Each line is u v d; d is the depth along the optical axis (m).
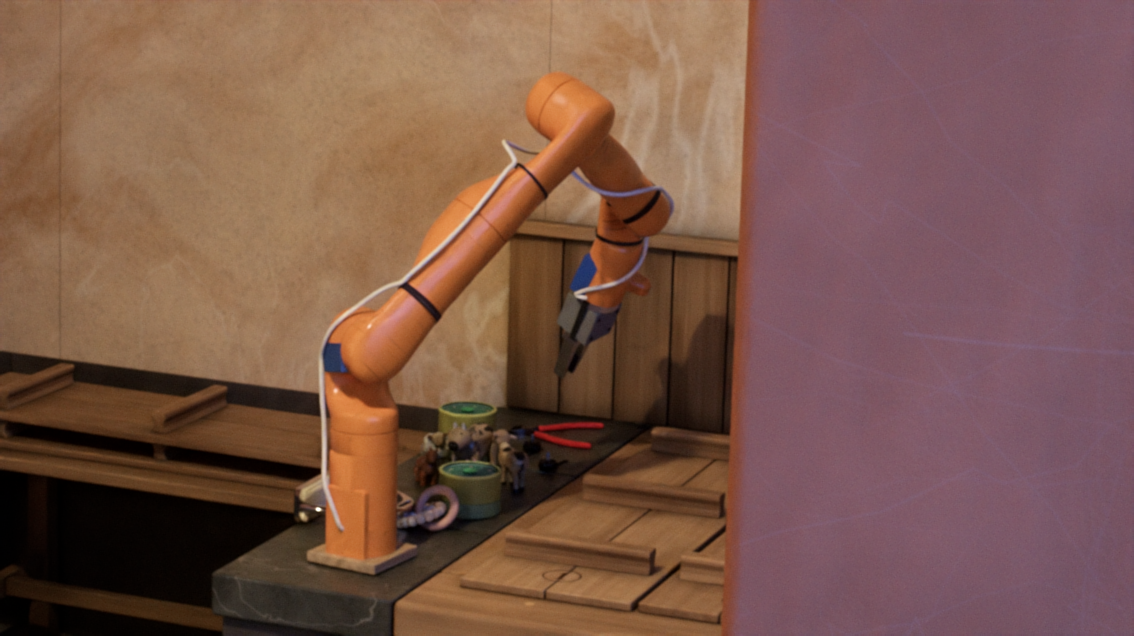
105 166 5.158
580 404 4.897
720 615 3.893
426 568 4.083
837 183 0.416
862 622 0.425
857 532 0.423
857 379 0.420
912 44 0.409
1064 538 0.412
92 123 5.154
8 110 5.211
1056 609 0.414
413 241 4.971
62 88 5.165
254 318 5.100
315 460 4.744
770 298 0.422
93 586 5.303
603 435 4.796
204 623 5.006
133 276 5.173
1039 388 0.410
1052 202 0.406
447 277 4.036
